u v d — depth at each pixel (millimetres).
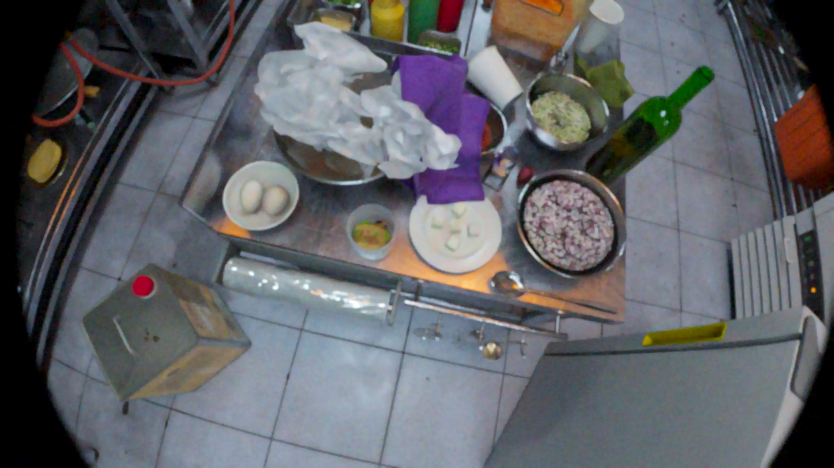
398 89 565
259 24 1515
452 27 793
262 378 1063
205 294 1007
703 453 414
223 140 559
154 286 788
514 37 777
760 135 1641
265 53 619
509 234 663
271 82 542
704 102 1656
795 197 1361
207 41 1252
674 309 1279
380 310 627
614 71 742
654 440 513
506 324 626
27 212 939
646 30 1783
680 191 1455
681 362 563
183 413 1000
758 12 1889
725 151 1566
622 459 551
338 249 620
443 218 635
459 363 1140
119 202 1188
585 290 643
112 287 1092
